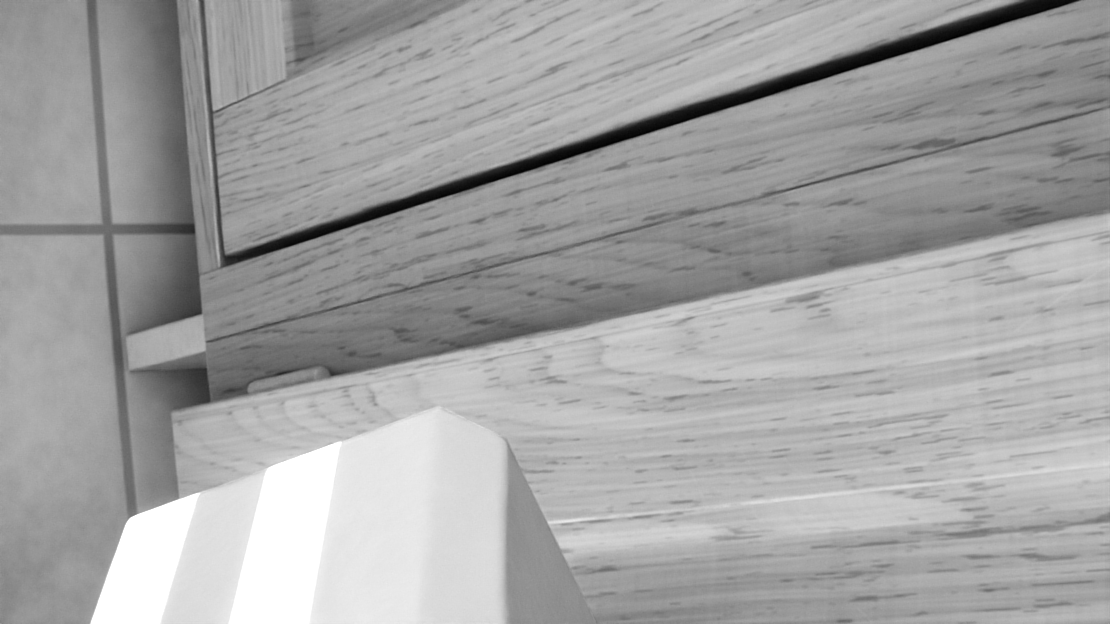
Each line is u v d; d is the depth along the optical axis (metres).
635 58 0.599
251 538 0.073
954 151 0.506
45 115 0.886
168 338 0.864
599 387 0.583
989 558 0.483
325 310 0.732
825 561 0.526
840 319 0.510
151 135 0.918
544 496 0.603
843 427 0.510
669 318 0.559
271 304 0.761
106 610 0.072
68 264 0.883
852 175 0.534
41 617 0.851
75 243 0.887
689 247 0.583
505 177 0.673
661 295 0.592
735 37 0.566
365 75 0.709
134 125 0.913
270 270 0.761
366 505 0.072
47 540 0.858
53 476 0.864
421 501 0.070
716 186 0.574
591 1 0.614
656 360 0.564
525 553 0.072
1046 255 0.459
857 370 0.506
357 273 0.715
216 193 0.795
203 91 0.798
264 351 0.765
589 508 0.588
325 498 0.073
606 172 0.610
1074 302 0.454
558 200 0.628
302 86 0.741
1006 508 0.477
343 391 0.686
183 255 0.920
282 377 0.733
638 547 0.583
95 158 0.899
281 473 0.077
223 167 0.787
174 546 0.075
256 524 0.074
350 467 0.075
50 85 0.889
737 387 0.539
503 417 0.618
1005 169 0.494
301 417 0.707
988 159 0.498
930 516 0.496
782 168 0.553
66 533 0.864
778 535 0.539
